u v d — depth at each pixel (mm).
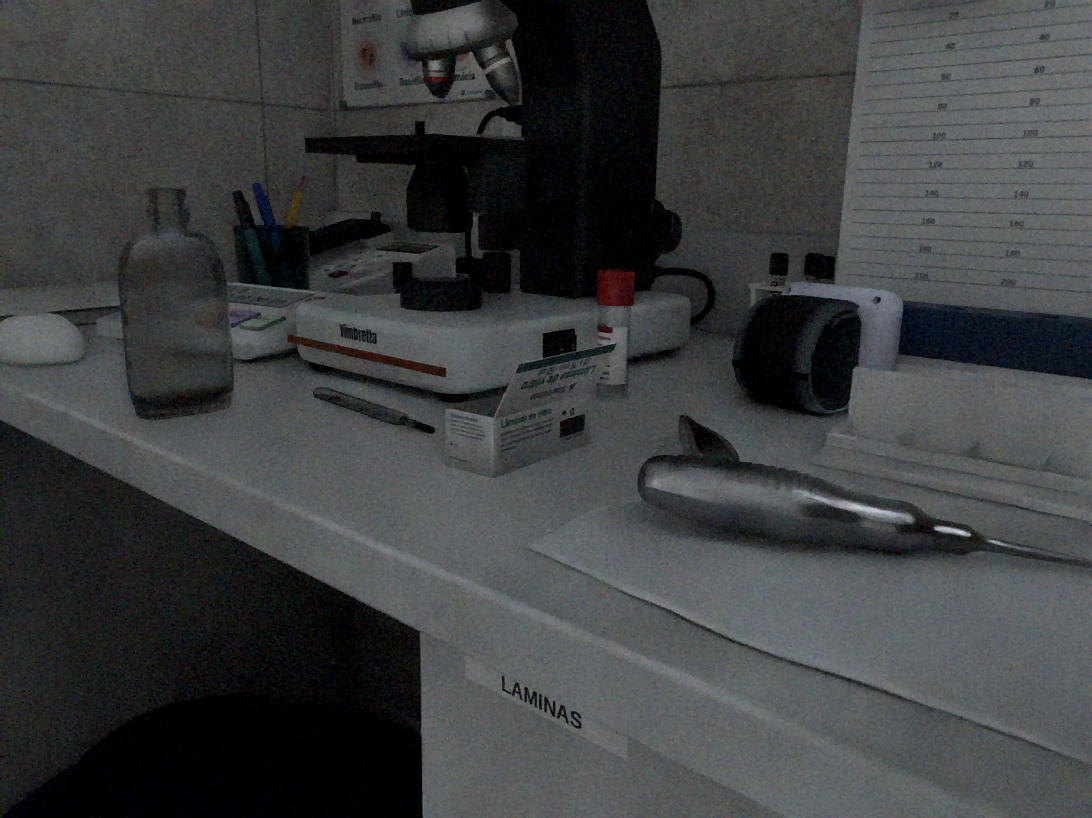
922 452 456
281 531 407
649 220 722
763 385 583
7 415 631
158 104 1127
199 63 1156
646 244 731
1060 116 609
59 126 1051
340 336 645
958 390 467
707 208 918
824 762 237
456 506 402
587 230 734
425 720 408
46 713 1134
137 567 1186
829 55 810
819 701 254
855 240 715
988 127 639
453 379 583
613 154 741
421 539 364
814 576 332
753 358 580
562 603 310
